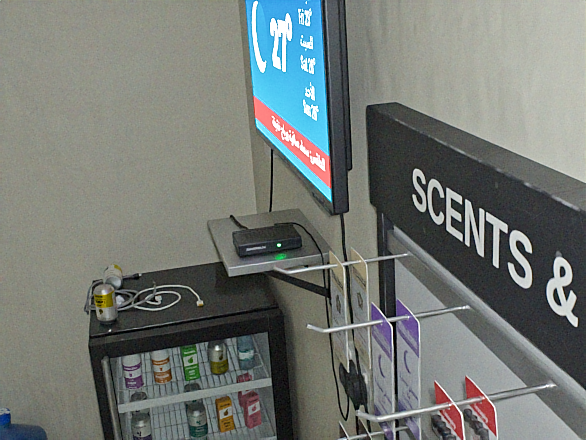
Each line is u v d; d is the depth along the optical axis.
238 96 2.676
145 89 2.595
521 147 0.832
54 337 2.787
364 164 1.412
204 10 2.561
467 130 0.960
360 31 1.327
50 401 2.859
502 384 0.883
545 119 0.776
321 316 1.962
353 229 1.547
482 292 0.837
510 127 0.850
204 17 2.568
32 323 2.752
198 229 2.789
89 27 2.494
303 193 1.972
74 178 2.630
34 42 2.469
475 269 0.846
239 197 2.789
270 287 2.745
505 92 0.850
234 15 2.589
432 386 1.116
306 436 2.430
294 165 1.528
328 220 1.746
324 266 1.093
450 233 0.902
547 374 0.756
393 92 1.206
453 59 0.972
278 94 1.587
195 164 2.714
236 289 2.554
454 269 0.905
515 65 0.821
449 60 0.984
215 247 2.826
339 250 1.684
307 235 1.843
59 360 2.818
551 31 0.744
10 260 2.665
